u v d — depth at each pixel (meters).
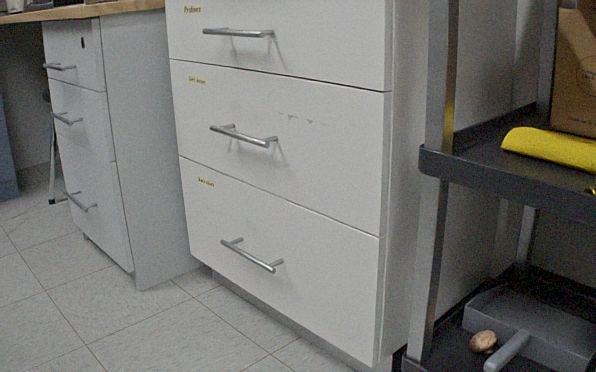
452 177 0.636
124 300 1.294
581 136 0.789
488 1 0.854
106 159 1.187
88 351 1.098
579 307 0.917
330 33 0.757
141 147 1.229
